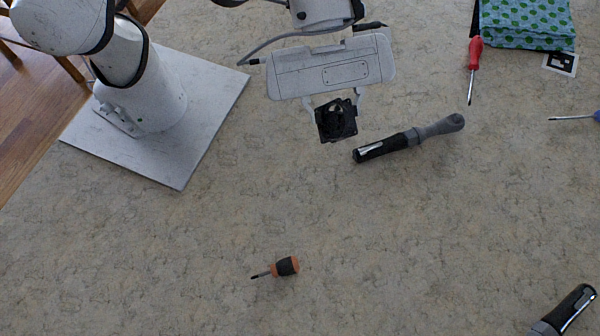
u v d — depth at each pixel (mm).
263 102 904
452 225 763
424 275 723
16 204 815
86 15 556
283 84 586
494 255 734
